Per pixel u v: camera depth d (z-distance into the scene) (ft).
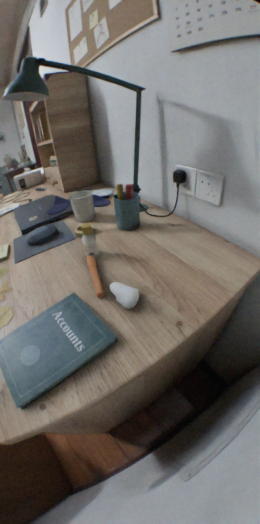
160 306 1.070
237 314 1.789
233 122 0.965
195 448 0.876
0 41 3.018
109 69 1.524
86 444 2.071
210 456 0.610
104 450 2.000
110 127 2.169
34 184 3.749
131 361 0.835
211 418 1.358
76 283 1.270
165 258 1.396
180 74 1.010
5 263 1.540
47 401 0.692
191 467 0.617
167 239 1.589
